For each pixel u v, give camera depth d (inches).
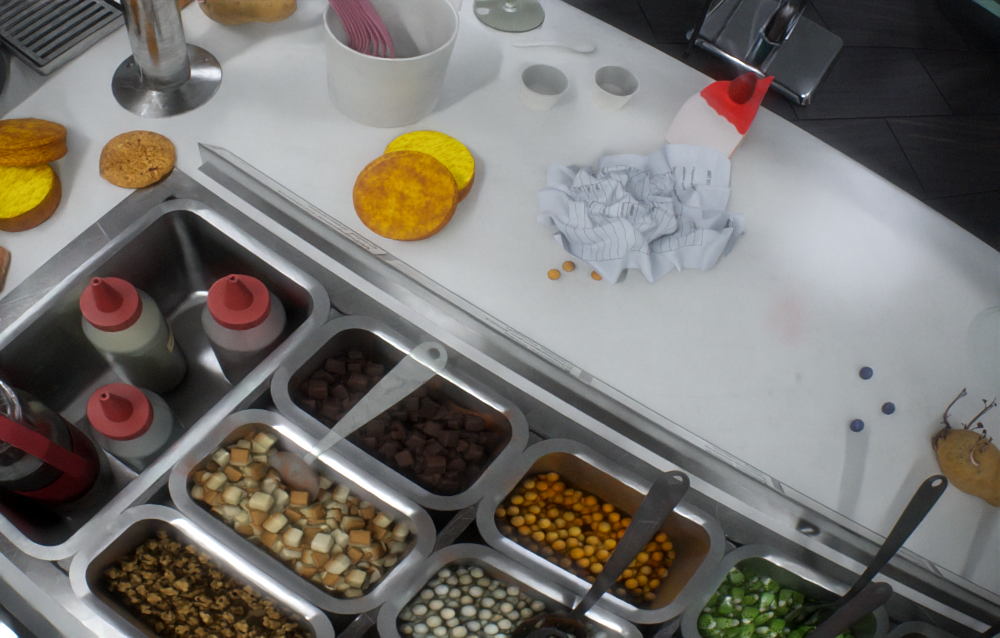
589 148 28.69
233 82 29.03
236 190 26.08
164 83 27.66
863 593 15.80
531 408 22.39
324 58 30.17
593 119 29.57
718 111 27.41
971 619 17.94
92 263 23.69
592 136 29.06
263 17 29.15
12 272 23.31
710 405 22.89
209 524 19.16
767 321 24.89
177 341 28.37
